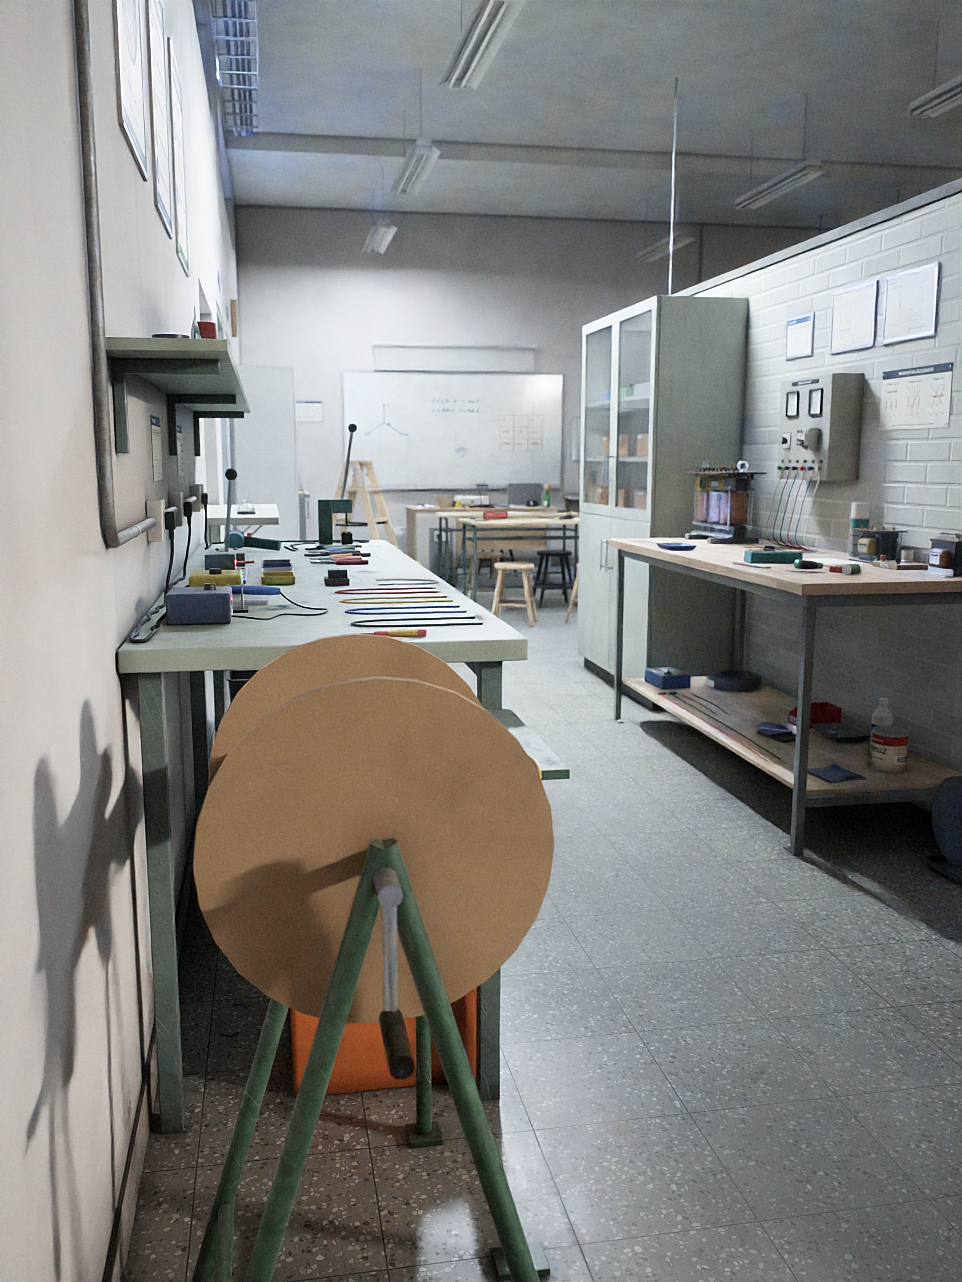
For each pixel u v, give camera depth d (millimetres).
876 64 7233
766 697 4689
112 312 1889
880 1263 1661
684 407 5088
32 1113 1115
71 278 1491
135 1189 1788
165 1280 1627
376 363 11697
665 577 5210
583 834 3567
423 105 8083
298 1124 1112
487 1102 2079
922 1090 2118
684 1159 1909
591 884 3147
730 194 10799
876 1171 1876
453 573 9697
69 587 1410
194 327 2624
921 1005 2448
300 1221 1754
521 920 1186
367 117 8366
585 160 9221
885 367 3962
